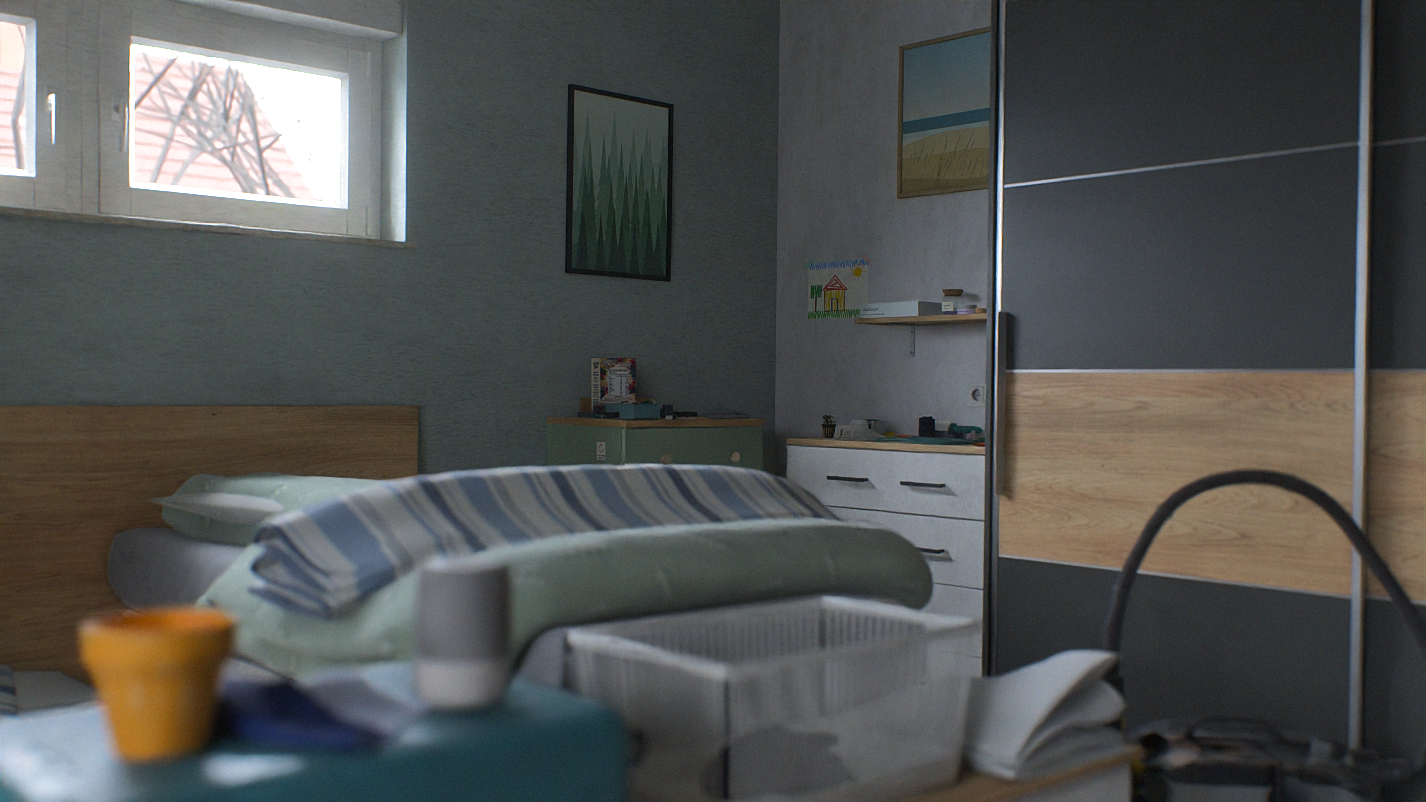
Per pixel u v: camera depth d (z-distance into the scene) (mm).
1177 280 3396
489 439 4474
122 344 3697
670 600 2403
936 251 4754
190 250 3815
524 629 2188
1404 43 3035
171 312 3783
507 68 4495
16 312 3520
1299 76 3170
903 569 2789
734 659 2389
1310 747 2756
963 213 4668
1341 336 3100
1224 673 3307
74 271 3612
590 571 2301
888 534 2852
